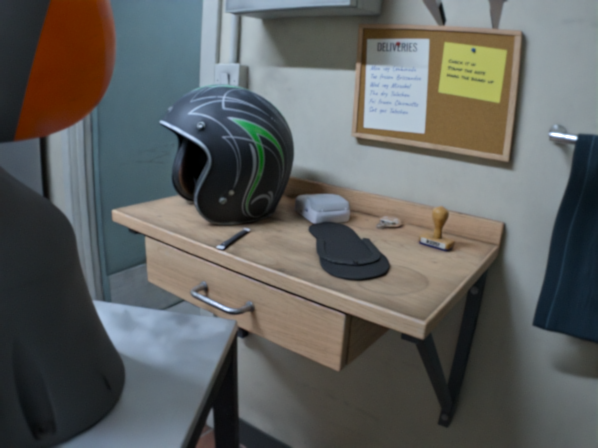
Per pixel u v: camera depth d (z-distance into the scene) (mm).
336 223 937
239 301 770
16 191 395
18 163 1814
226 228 886
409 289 668
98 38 369
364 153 1032
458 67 855
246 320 769
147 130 2097
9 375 357
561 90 761
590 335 731
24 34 313
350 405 1197
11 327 361
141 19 1917
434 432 1057
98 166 1912
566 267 734
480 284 898
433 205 960
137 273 2211
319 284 669
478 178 891
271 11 977
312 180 1129
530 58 783
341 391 1206
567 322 752
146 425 430
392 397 1112
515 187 850
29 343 374
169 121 854
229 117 838
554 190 805
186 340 594
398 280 697
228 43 1203
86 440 395
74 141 1833
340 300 643
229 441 684
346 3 842
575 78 741
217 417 672
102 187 1951
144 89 2029
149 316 645
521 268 870
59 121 390
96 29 363
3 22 301
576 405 836
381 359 1110
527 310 876
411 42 900
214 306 746
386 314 603
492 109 834
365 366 1143
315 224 923
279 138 894
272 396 1372
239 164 849
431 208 945
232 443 685
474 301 911
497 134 838
